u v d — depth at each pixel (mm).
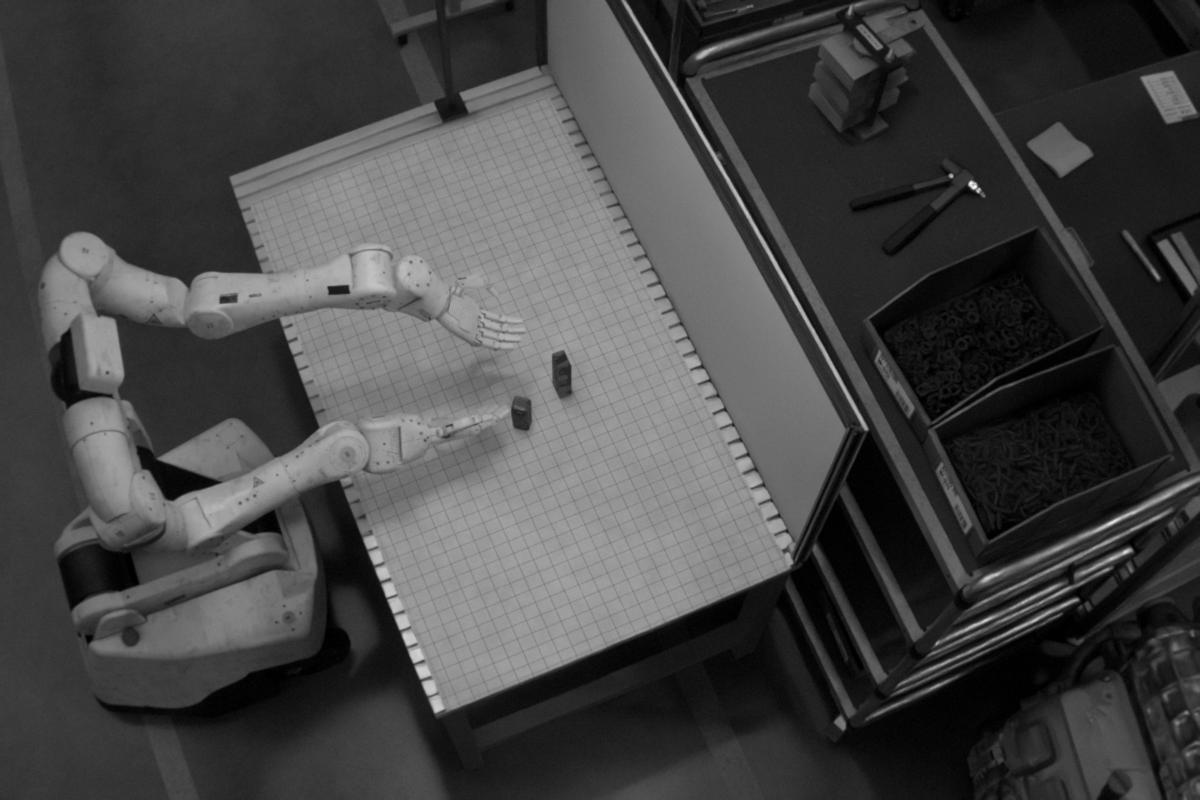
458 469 2769
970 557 2266
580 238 2992
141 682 3037
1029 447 2297
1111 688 2790
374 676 3317
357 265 2467
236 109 3978
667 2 3560
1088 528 2238
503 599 2664
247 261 3769
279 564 3043
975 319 2374
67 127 3943
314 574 3074
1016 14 4232
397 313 2905
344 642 3216
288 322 2889
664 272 2897
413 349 2873
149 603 2947
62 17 4121
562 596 2671
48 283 2301
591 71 2844
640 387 2855
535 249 2977
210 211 3832
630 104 2674
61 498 3467
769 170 2559
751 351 2543
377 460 2553
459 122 3107
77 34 4092
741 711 3315
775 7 3642
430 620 2642
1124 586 3031
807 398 2348
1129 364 2254
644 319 2918
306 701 3283
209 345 3662
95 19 4117
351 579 3415
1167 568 2880
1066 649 3396
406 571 2679
